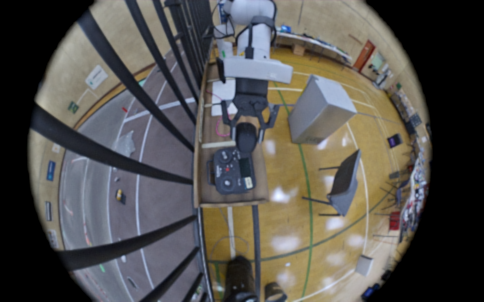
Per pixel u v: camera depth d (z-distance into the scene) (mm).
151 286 309
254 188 410
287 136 1502
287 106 1694
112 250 61
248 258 988
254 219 1168
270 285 738
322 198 1145
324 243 894
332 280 522
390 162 980
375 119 1470
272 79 121
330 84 751
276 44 2639
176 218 528
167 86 951
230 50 520
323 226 999
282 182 1295
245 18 125
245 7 100
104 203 1308
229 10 234
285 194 1239
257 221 1156
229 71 121
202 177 441
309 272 745
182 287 340
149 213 540
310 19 1342
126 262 373
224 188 375
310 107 942
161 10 123
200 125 494
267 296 555
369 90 1973
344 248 750
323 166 1295
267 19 108
